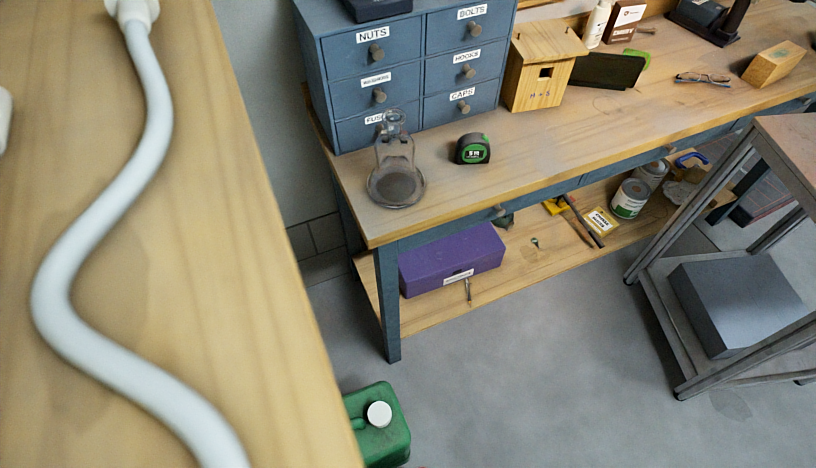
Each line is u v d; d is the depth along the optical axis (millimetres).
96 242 277
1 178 317
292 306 256
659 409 1438
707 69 1138
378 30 756
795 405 1441
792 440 1378
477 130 999
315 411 222
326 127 946
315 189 1311
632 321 1622
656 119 1021
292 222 1385
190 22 441
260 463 208
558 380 1497
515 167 931
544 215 1665
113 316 252
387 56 805
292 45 936
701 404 1446
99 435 215
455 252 1428
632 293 1690
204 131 345
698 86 1095
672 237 1435
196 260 275
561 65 951
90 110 361
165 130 327
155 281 266
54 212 298
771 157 1020
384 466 1220
